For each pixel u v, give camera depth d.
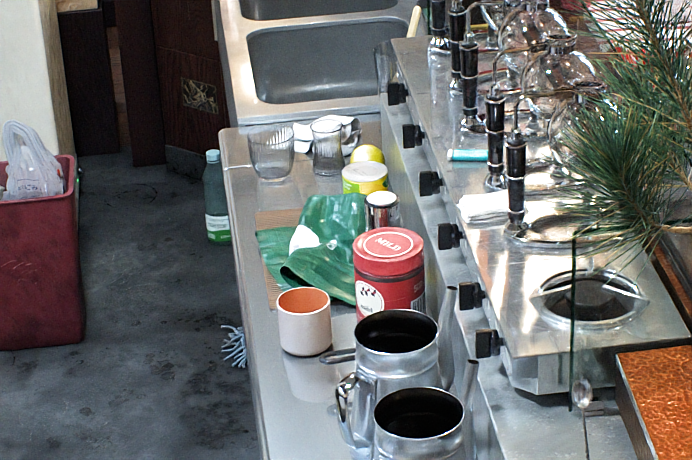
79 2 4.767
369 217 2.614
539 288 2.255
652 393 2.022
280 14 4.171
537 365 2.146
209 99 4.653
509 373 2.191
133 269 4.395
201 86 4.649
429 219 2.622
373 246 2.516
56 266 3.970
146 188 4.788
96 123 4.940
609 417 2.144
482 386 2.221
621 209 1.628
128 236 4.550
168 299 4.255
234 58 3.504
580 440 2.105
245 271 2.779
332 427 2.388
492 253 2.359
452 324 2.420
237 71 3.445
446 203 2.605
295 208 2.959
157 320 4.170
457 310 2.388
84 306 4.199
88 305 4.249
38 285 3.991
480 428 2.255
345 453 2.333
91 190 4.796
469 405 2.152
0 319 4.029
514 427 2.138
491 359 2.275
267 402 2.450
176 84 4.707
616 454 2.076
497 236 2.400
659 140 1.614
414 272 2.501
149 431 3.763
